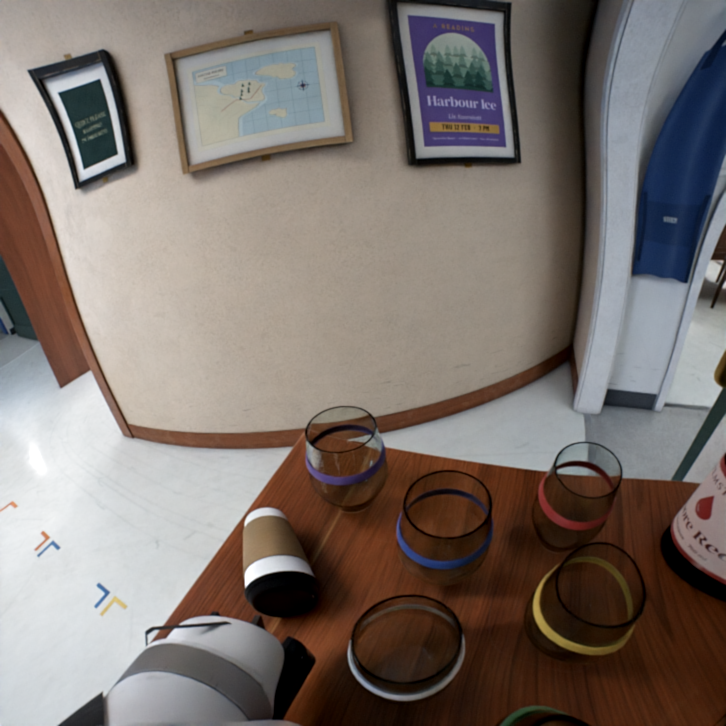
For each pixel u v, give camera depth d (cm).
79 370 260.1
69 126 99.8
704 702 19.3
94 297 142.2
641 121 94.9
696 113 91.0
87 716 9.8
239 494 152.7
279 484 44.8
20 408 228.8
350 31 91.6
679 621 22.5
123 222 121.5
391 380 163.4
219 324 143.1
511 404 181.9
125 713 9.6
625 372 156.1
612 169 107.9
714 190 101.1
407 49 96.5
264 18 85.8
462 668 23.2
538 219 147.5
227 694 11.3
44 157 109.1
